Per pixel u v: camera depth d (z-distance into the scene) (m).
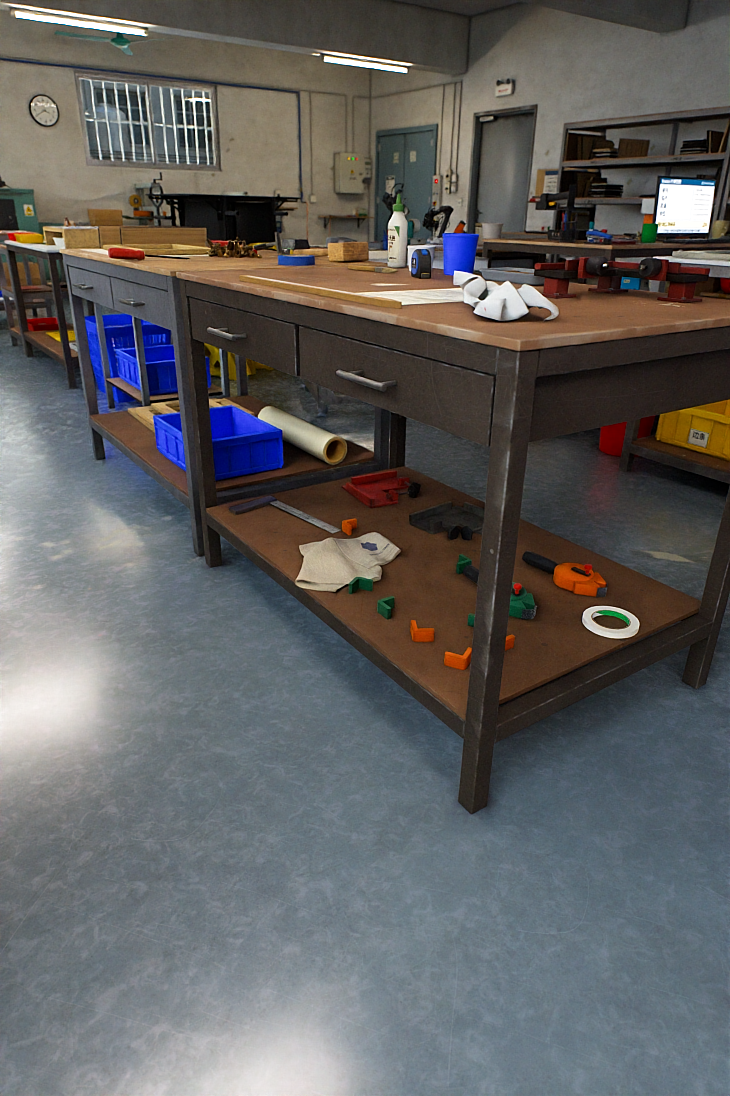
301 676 1.705
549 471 3.089
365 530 1.992
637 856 1.241
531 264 5.946
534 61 8.096
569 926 1.117
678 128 6.735
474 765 1.274
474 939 1.094
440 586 1.701
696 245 3.733
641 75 7.118
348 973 1.043
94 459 3.143
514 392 0.985
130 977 1.032
